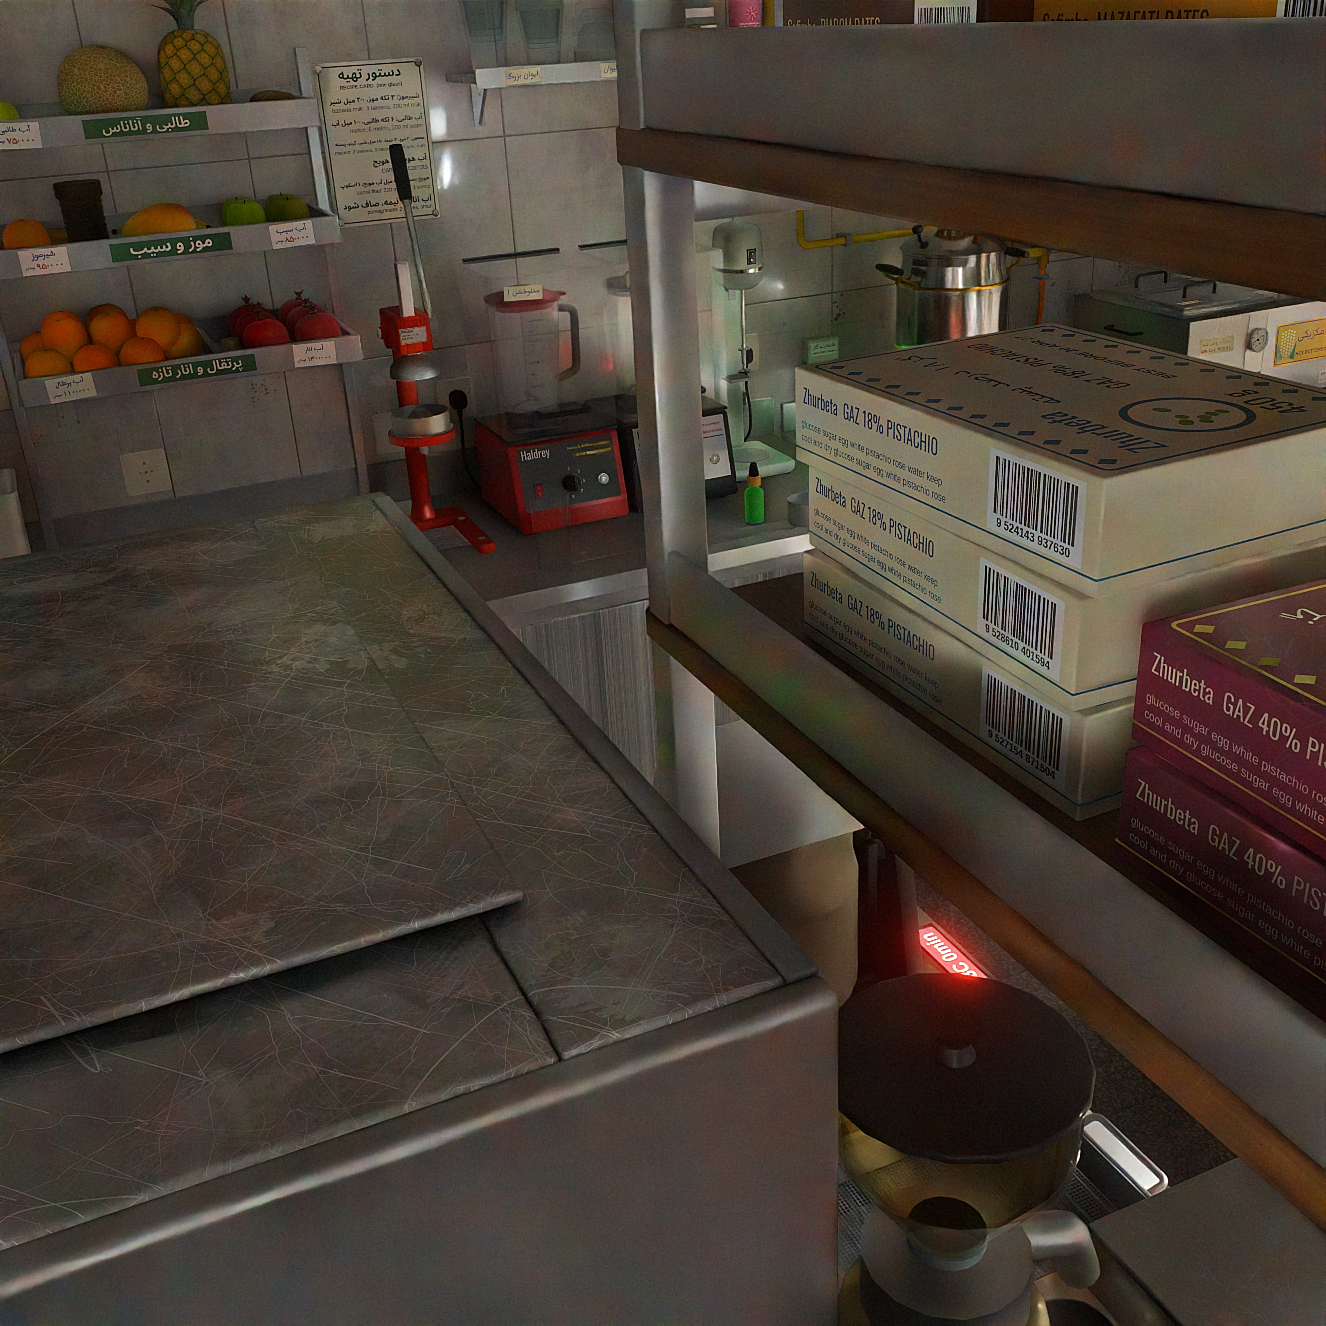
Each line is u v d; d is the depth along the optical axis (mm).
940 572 583
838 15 584
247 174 2661
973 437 540
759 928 400
